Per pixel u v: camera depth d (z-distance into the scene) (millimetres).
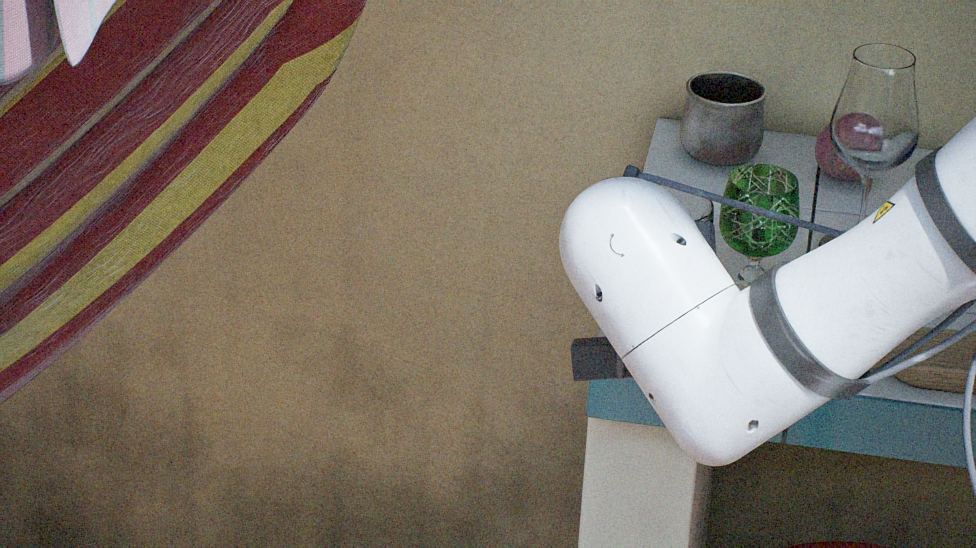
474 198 2869
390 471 3075
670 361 1814
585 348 1990
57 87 2245
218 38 2307
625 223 1820
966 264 1699
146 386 3077
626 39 2740
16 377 2173
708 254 1842
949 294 1730
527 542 3090
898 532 2988
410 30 2780
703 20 2713
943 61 2687
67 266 2248
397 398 3021
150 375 3068
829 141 2619
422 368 2994
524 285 2913
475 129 2826
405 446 3053
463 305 2941
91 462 3149
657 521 2413
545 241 2880
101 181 2245
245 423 3078
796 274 1781
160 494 3154
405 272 2933
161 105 2280
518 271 2906
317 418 3056
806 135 2751
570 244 1838
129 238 2252
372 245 2923
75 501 3183
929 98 2711
